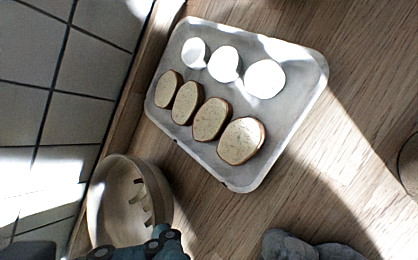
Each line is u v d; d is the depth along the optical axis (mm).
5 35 199
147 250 117
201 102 276
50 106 263
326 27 201
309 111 204
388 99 168
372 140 172
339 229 181
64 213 374
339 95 190
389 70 170
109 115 343
